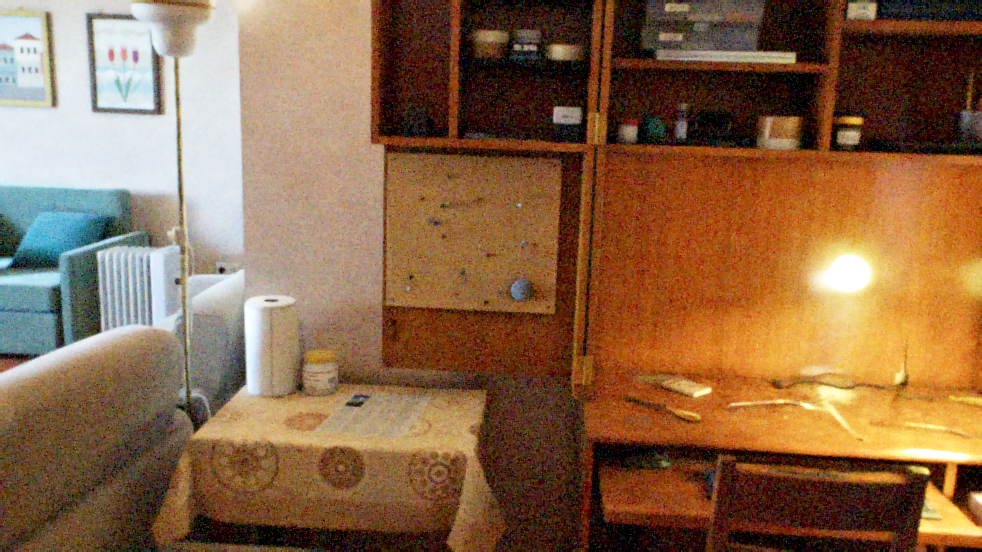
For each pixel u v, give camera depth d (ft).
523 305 7.161
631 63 6.435
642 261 7.404
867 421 6.536
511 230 7.048
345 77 7.390
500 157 6.942
